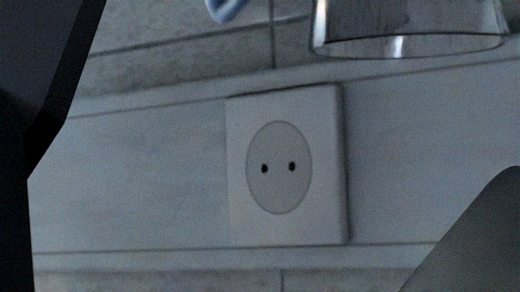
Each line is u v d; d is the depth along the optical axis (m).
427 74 0.745
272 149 0.809
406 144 0.754
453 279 0.128
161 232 0.889
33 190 0.983
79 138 0.948
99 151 0.933
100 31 1.015
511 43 0.708
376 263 0.767
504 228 0.125
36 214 0.980
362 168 0.775
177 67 0.957
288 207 0.800
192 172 0.870
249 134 0.823
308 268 0.805
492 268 0.123
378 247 0.766
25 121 0.090
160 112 0.892
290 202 0.799
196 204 0.867
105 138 0.929
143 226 0.901
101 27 1.014
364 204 0.773
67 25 0.100
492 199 0.130
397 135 0.758
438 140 0.739
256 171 0.818
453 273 0.129
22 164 0.081
